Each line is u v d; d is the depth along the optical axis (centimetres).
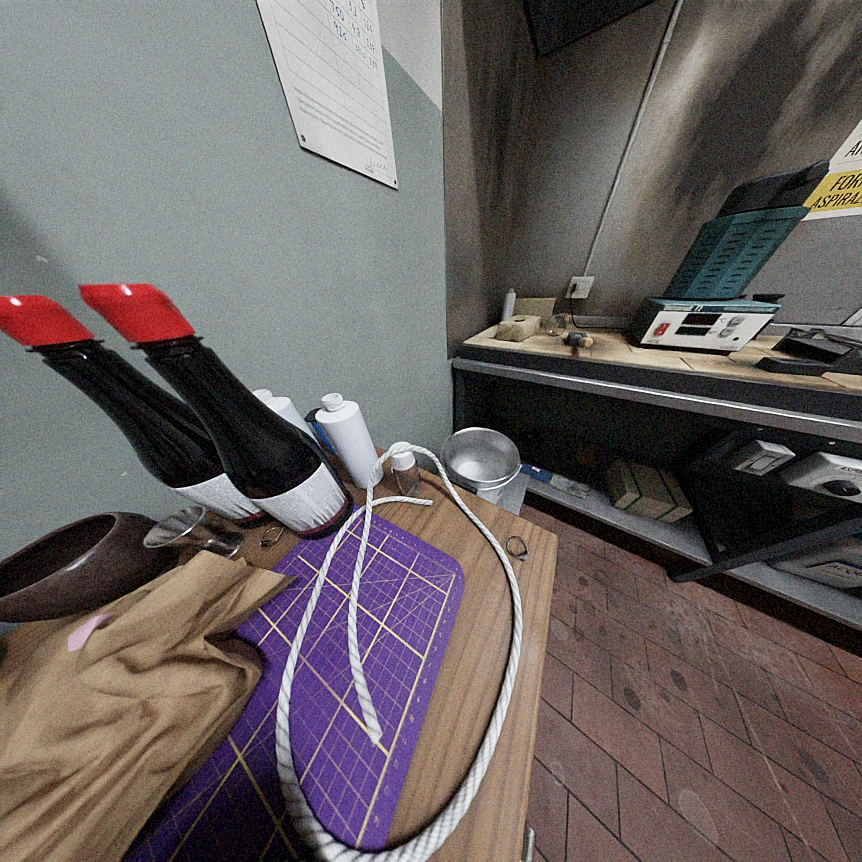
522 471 110.1
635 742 58.5
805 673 67.4
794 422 43.1
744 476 101.2
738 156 58.9
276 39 22.2
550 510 117.4
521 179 83.4
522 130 73.3
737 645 72.9
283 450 17.3
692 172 63.8
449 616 18.7
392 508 28.2
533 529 25.2
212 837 11.5
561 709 63.3
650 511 86.3
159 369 11.9
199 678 14.1
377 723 14.0
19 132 14.3
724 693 64.8
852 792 52.0
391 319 49.1
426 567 22.0
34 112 14.5
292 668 16.1
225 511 23.0
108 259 18.3
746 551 65.8
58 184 15.8
